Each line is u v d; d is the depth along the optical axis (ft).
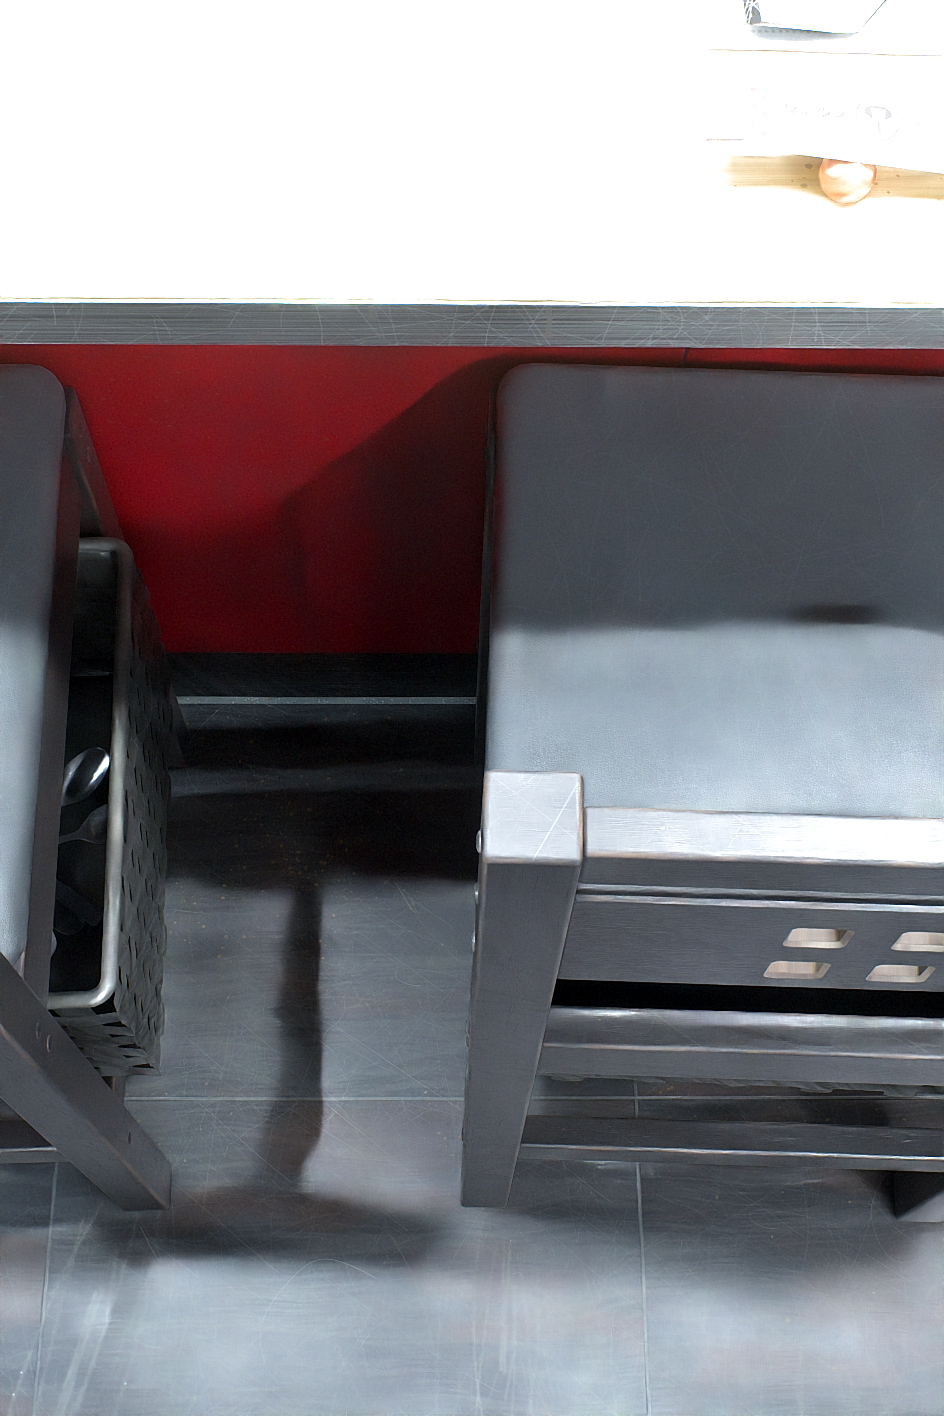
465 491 3.982
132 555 3.653
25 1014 2.909
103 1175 3.959
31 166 2.247
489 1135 3.581
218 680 4.937
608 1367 4.324
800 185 2.256
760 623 3.141
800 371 3.565
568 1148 3.819
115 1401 4.274
